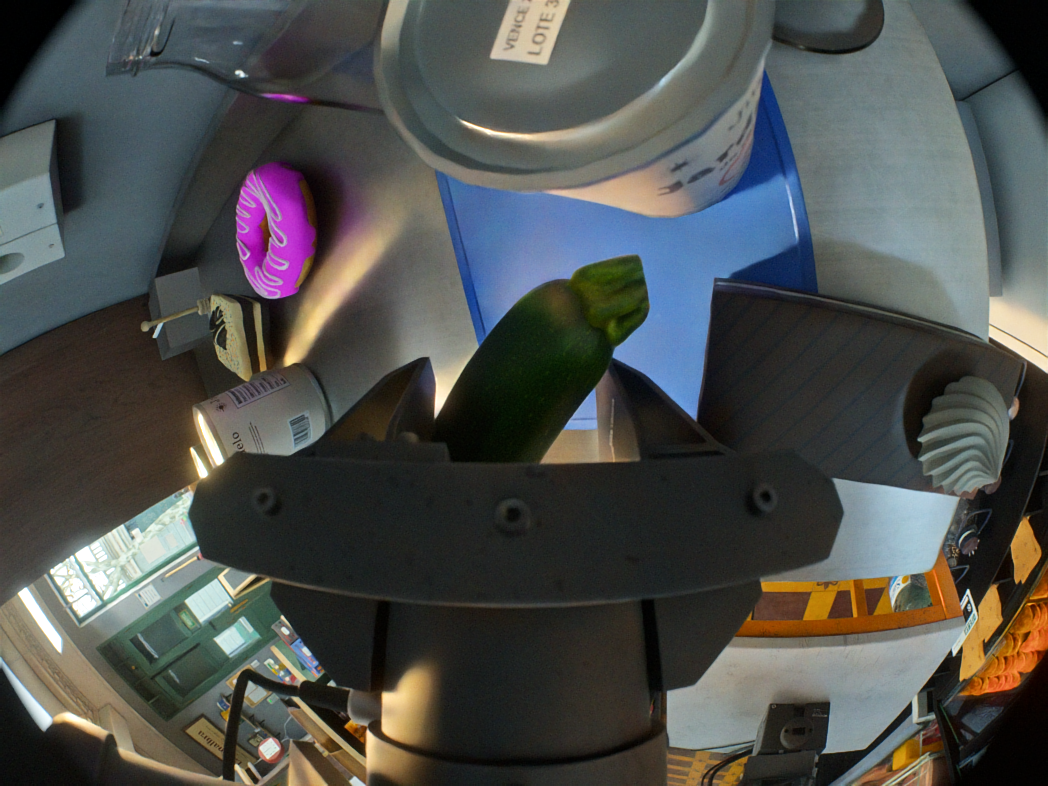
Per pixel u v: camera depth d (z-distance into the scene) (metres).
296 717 1.349
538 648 0.052
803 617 0.998
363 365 0.258
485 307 0.188
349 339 0.257
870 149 0.082
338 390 0.287
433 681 0.050
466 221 0.176
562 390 0.101
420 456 0.061
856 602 0.493
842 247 0.103
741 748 0.342
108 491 0.390
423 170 0.179
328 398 0.300
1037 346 0.156
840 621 0.258
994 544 0.326
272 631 3.869
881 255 0.095
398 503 0.052
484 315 0.190
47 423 0.291
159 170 0.197
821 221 0.104
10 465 0.206
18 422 0.232
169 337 0.373
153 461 0.481
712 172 0.070
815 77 0.082
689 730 0.380
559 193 0.064
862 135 0.082
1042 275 0.124
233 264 0.330
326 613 0.067
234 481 0.052
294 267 0.225
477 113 0.055
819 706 0.252
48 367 0.297
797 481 0.053
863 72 0.069
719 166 0.069
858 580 0.537
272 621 3.921
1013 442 0.295
